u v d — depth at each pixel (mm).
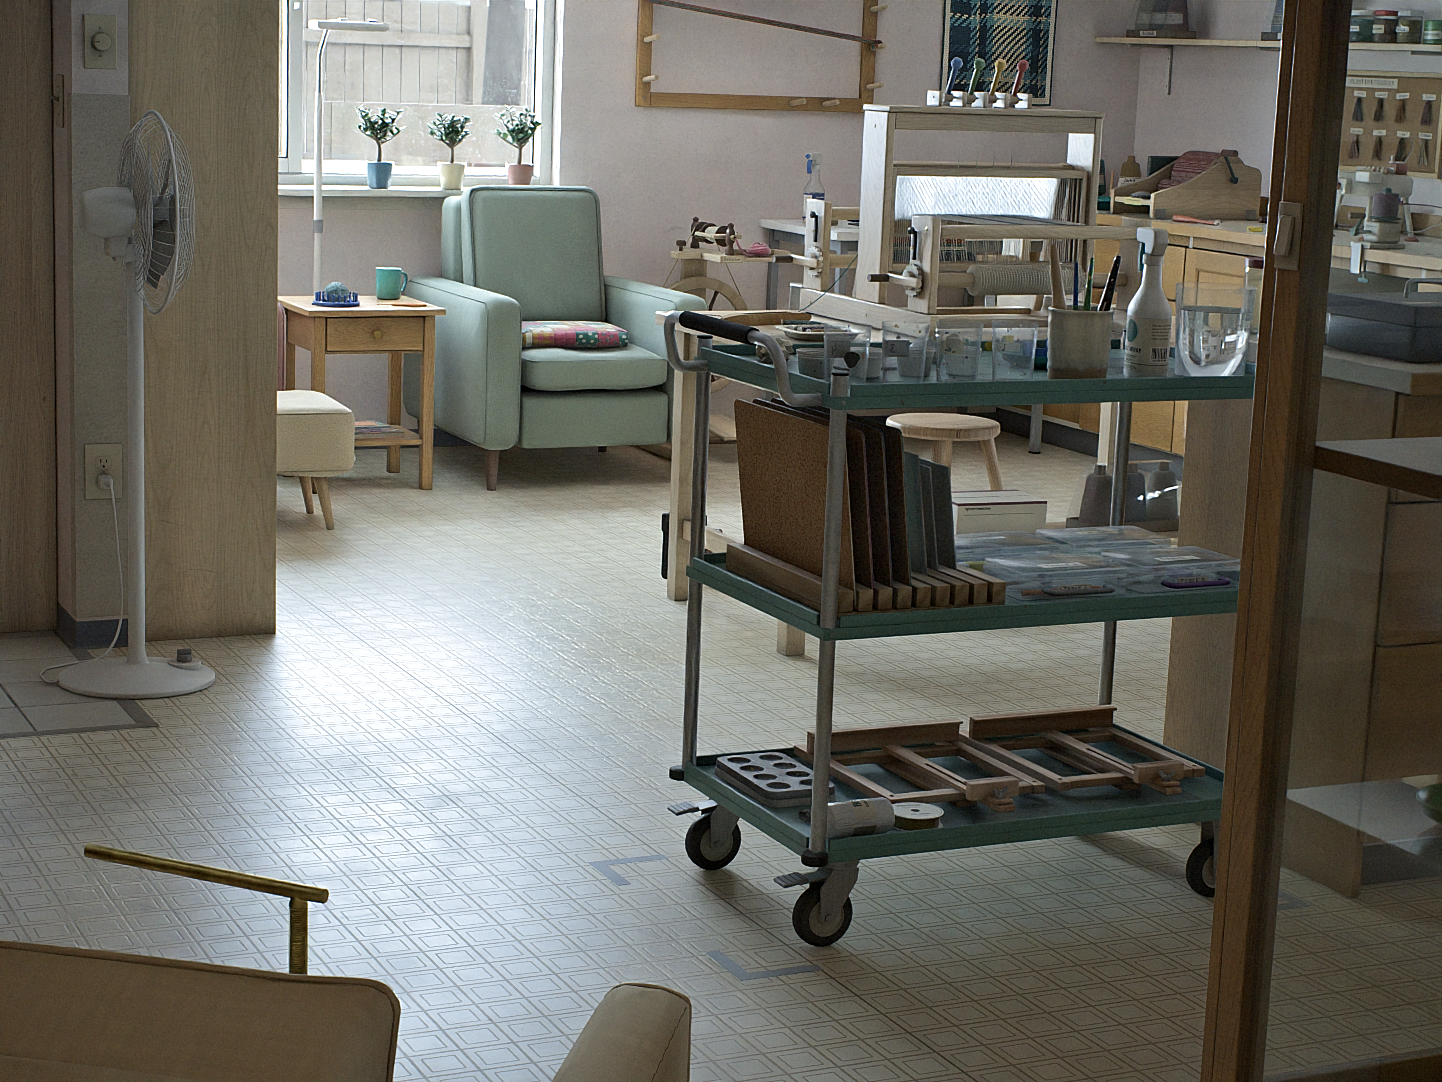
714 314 6408
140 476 5414
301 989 1428
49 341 5812
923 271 5976
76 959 1448
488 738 5163
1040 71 9520
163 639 5878
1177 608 4150
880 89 9273
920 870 4432
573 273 8464
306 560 6833
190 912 4081
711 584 4233
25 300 5772
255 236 5794
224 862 4332
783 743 5210
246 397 5854
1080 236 6108
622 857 4440
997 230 6008
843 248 8685
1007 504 6200
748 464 4217
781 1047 3621
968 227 5976
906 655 6015
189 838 4453
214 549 5889
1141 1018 3784
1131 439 8820
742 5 8984
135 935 3968
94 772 4823
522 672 5712
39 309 5789
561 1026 3667
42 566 5901
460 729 5222
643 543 7244
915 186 6278
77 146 5559
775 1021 3717
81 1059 1380
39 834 4443
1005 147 9538
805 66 9130
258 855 4375
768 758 4388
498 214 8342
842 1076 3527
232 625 5941
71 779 4773
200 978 1436
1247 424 4563
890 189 6132
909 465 4068
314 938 3985
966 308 6561
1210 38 9314
